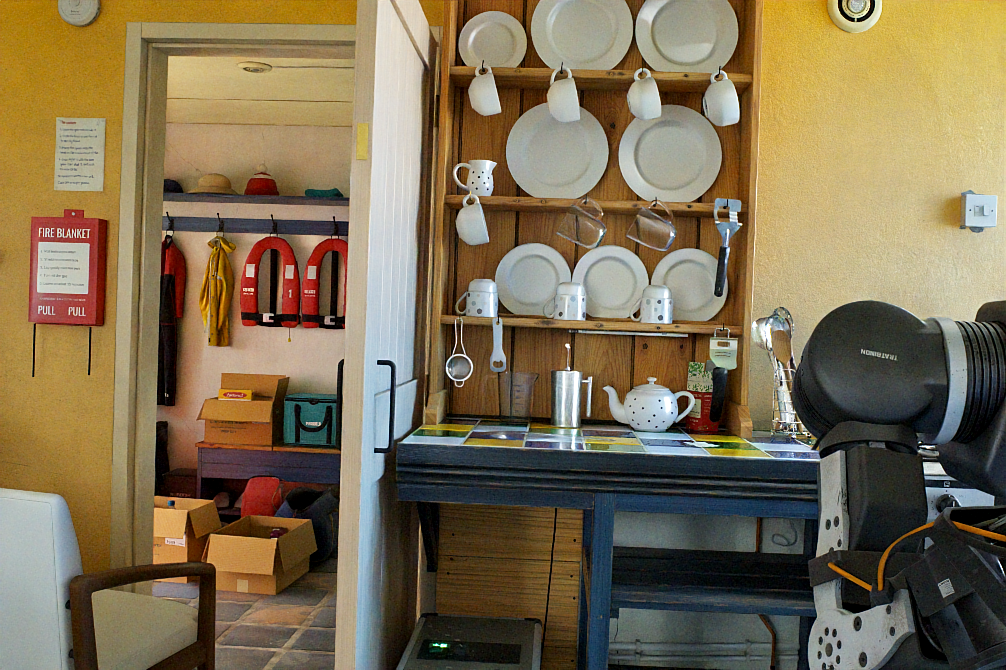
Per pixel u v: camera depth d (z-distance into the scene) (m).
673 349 2.638
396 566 2.372
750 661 2.653
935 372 0.731
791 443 2.336
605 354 2.648
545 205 2.513
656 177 2.619
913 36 2.603
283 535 4.112
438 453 2.070
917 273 2.613
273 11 2.692
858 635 0.653
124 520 2.739
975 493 2.014
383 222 2.020
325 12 2.684
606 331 2.542
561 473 2.063
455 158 2.660
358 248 1.824
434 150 2.723
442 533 2.680
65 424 2.743
